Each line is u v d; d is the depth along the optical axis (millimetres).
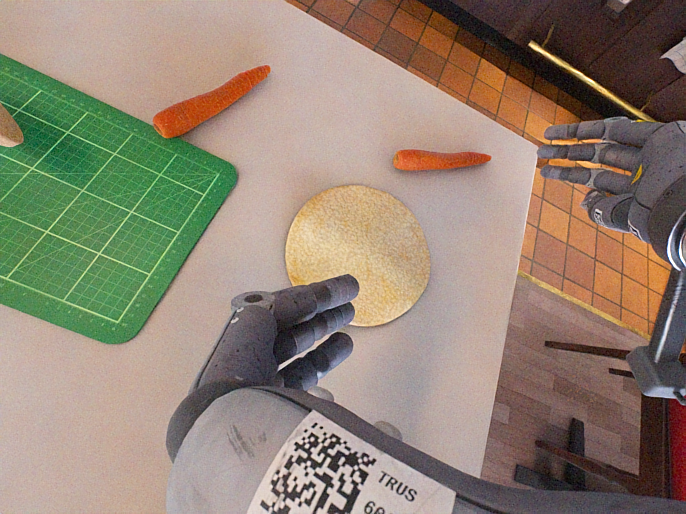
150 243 267
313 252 301
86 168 269
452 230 366
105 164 274
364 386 286
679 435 749
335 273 300
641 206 157
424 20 1632
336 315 140
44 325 231
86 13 313
